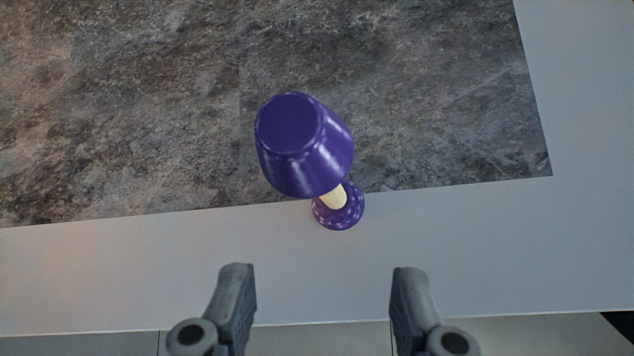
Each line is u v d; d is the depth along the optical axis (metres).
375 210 0.308
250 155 0.340
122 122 0.375
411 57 0.337
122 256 0.338
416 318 0.132
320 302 0.297
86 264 0.342
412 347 0.130
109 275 0.336
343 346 0.952
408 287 0.145
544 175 0.291
